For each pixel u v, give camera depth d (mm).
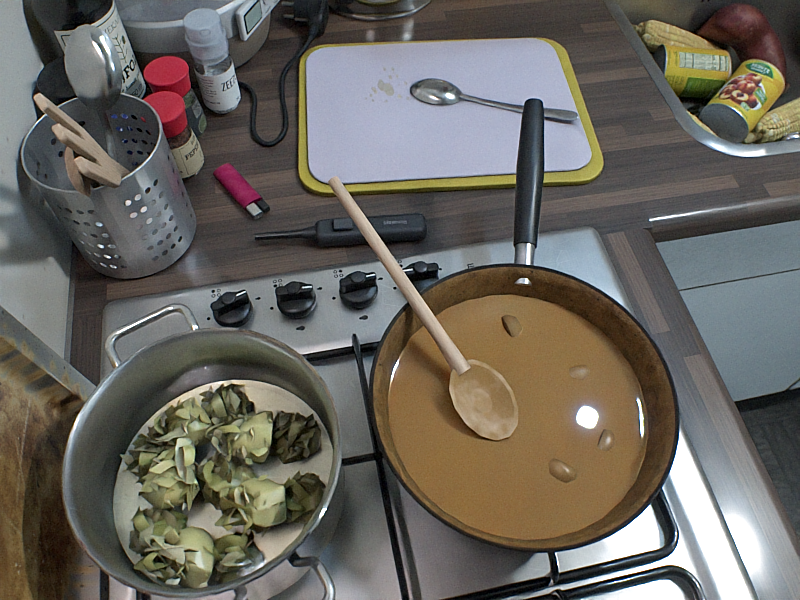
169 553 413
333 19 870
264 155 736
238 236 675
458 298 552
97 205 547
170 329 609
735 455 560
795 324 1080
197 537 427
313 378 441
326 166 713
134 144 648
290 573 423
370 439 560
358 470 545
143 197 567
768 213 720
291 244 671
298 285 600
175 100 650
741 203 713
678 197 715
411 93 777
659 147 755
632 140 760
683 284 864
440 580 500
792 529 529
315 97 771
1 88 546
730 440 567
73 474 405
